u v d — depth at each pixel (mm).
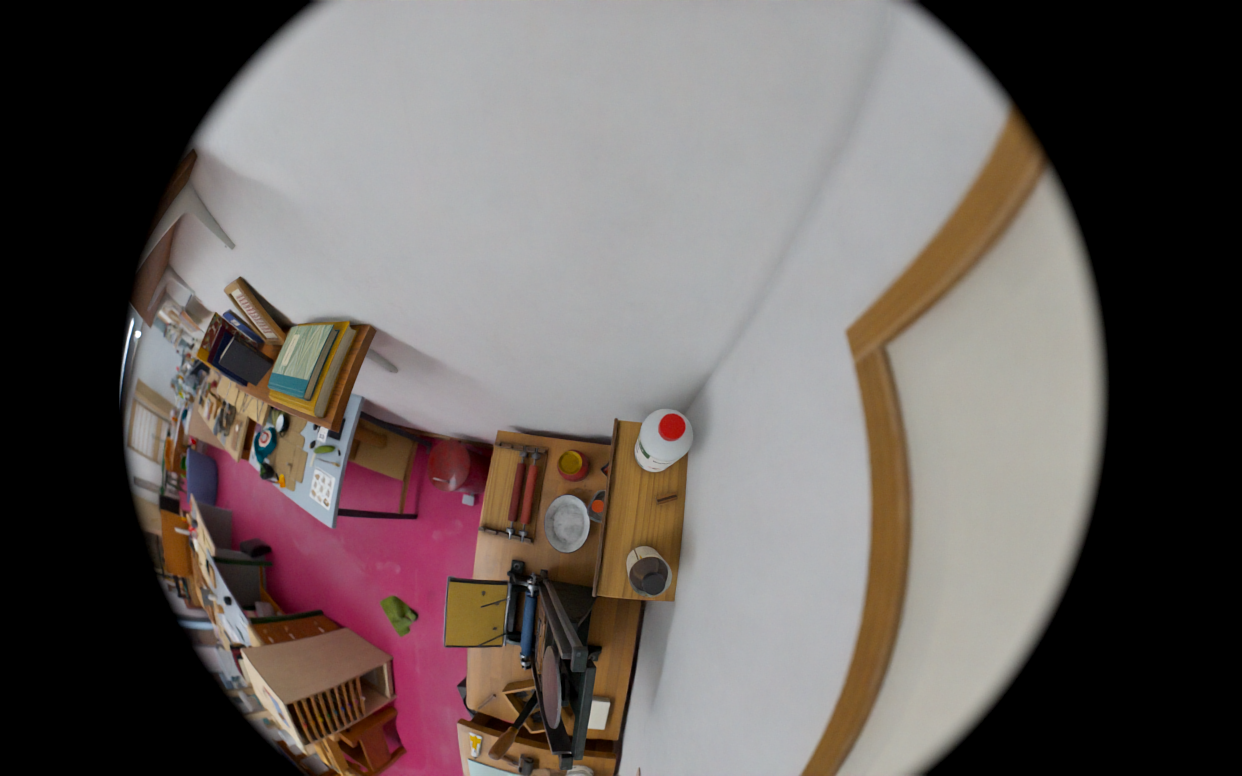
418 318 417
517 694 631
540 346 472
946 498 60
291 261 253
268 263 240
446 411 1028
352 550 1433
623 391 614
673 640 422
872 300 125
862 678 55
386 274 311
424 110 124
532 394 704
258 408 561
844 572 117
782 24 54
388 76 84
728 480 349
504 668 692
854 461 135
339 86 69
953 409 64
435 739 826
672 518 555
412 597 1355
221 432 852
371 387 883
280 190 135
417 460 1728
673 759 197
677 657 369
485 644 609
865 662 59
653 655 541
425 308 389
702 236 238
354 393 1041
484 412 946
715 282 291
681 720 246
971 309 52
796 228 204
